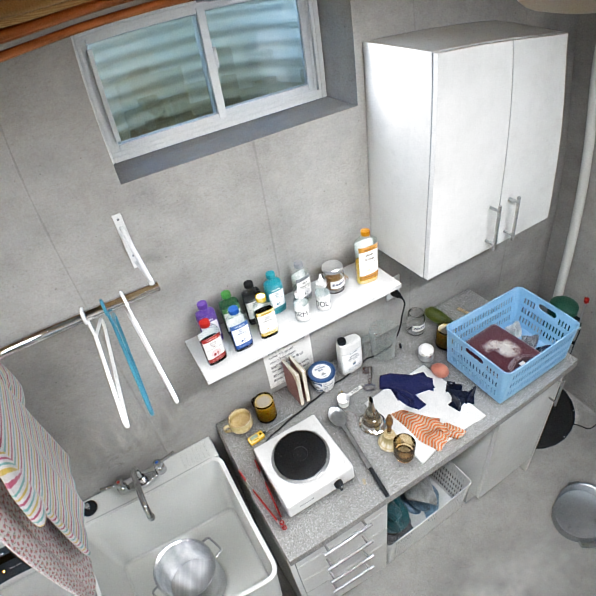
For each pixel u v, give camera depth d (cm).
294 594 205.3
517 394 169.6
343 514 144.0
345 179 151.6
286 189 141.9
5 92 91.7
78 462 154.5
